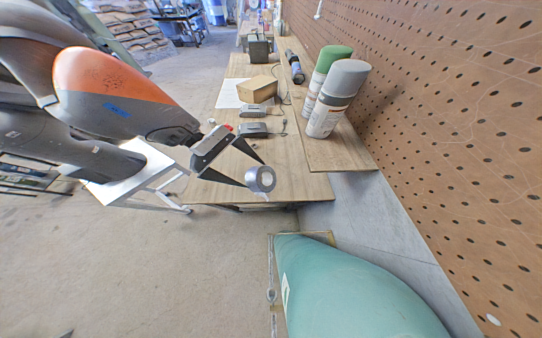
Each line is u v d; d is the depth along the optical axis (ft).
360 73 0.716
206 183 1.934
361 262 0.834
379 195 1.090
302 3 2.560
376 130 0.985
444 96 0.605
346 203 1.560
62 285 3.400
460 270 0.580
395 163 0.851
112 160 2.116
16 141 1.340
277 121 2.748
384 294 0.638
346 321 0.568
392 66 0.841
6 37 0.625
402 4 0.765
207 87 9.420
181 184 5.034
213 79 10.146
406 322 0.533
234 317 3.065
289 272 1.067
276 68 4.319
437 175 0.643
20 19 0.648
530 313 0.426
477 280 0.533
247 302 3.204
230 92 3.434
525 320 0.435
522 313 0.439
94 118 0.697
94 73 0.630
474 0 0.508
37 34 0.676
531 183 0.414
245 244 3.897
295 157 2.201
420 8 0.680
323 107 0.953
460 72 0.553
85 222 4.272
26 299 3.256
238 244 3.898
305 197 1.804
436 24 0.621
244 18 8.921
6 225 4.233
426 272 0.784
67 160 1.748
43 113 1.492
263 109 2.722
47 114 1.516
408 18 0.738
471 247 0.545
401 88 0.792
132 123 0.758
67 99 0.644
